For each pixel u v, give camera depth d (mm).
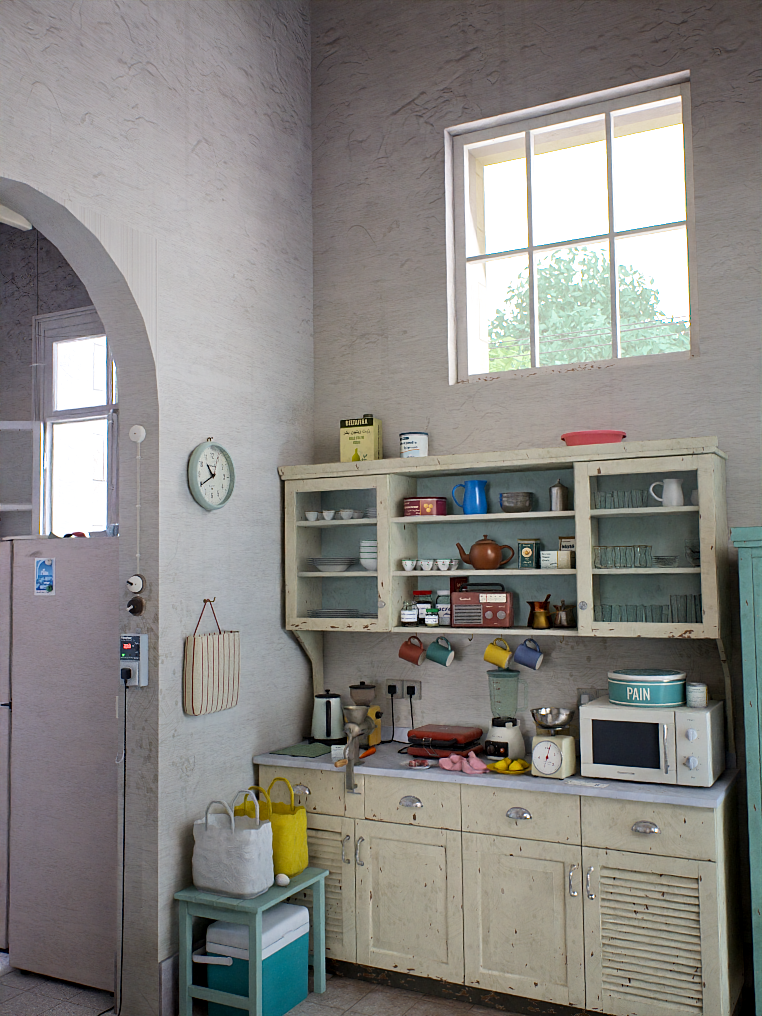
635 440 4060
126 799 3756
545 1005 3640
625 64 4164
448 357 4477
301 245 4763
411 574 4178
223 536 4111
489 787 3712
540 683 4194
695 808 3362
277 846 3813
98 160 3548
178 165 3953
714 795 3372
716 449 3617
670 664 3947
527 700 4217
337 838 4008
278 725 4410
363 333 4693
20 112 3235
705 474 3613
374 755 4175
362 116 4760
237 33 4361
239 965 3602
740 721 3812
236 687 4015
